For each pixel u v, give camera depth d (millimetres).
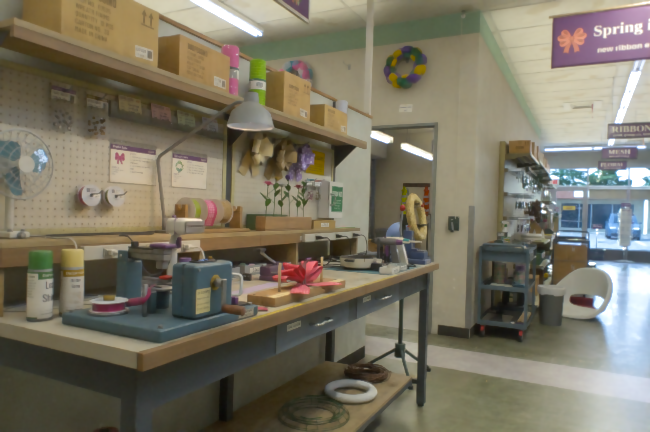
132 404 1094
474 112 4877
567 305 6582
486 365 4037
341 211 3386
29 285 1284
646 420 3022
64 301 1346
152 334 1123
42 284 1288
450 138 4983
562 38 4142
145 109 1954
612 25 3977
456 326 4945
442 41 5025
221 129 2362
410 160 12493
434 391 3410
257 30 5449
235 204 2496
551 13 4909
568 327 5528
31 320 1283
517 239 7173
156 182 2031
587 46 4058
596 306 6906
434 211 5041
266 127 1857
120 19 1603
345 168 3723
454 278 4957
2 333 1266
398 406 3127
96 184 1782
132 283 1411
